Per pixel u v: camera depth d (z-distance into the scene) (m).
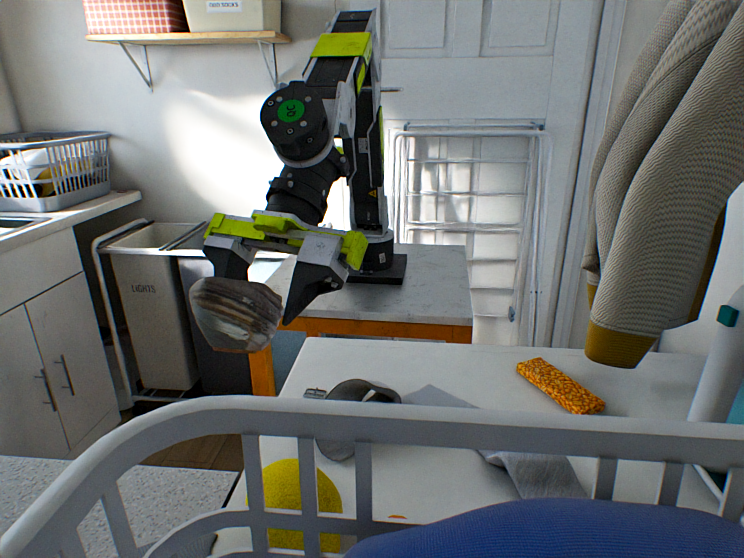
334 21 0.687
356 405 0.285
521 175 1.759
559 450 0.273
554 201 1.781
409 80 1.666
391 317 0.800
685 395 0.620
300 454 0.289
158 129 1.916
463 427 0.274
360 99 0.758
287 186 0.473
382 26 1.617
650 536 0.226
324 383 0.651
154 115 1.897
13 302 1.428
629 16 1.605
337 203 1.953
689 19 0.552
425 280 0.932
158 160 1.964
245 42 1.716
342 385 0.554
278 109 0.447
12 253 1.419
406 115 1.710
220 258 0.492
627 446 0.267
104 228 2.107
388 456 0.521
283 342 1.802
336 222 1.984
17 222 1.582
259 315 0.417
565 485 0.466
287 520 0.301
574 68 1.609
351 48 0.614
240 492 0.477
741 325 0.413
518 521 0.235
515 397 0.618
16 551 0.199
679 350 0.978
